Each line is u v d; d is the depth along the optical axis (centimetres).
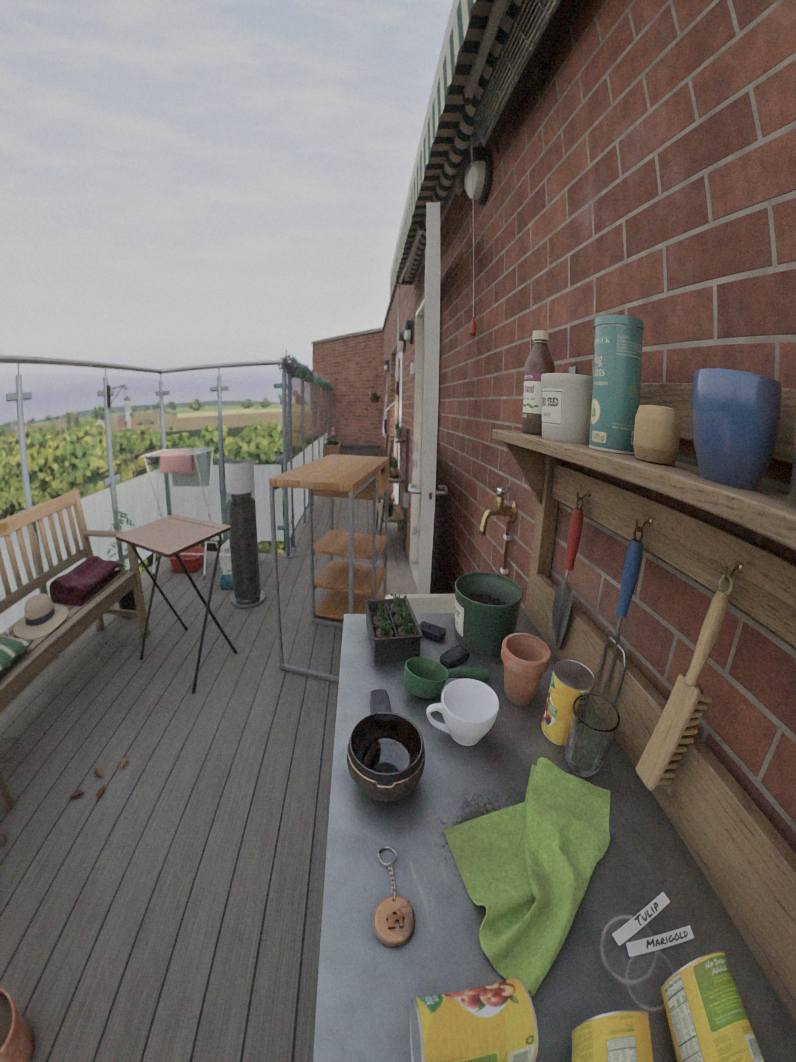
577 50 51.9
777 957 12.4
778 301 24.2
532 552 92.6
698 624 41.0
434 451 151.0
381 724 54.6
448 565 208.6
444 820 43.9
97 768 130.2
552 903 30.6
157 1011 57.2
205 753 153.4
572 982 22.7
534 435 72.2
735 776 29.3
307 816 130.3
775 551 27.8
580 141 61.0
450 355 201.0
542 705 63.2
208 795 133.1
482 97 86.8
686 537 42.1
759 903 17.3
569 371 78.8
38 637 140.0
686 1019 12.5
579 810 41.3
